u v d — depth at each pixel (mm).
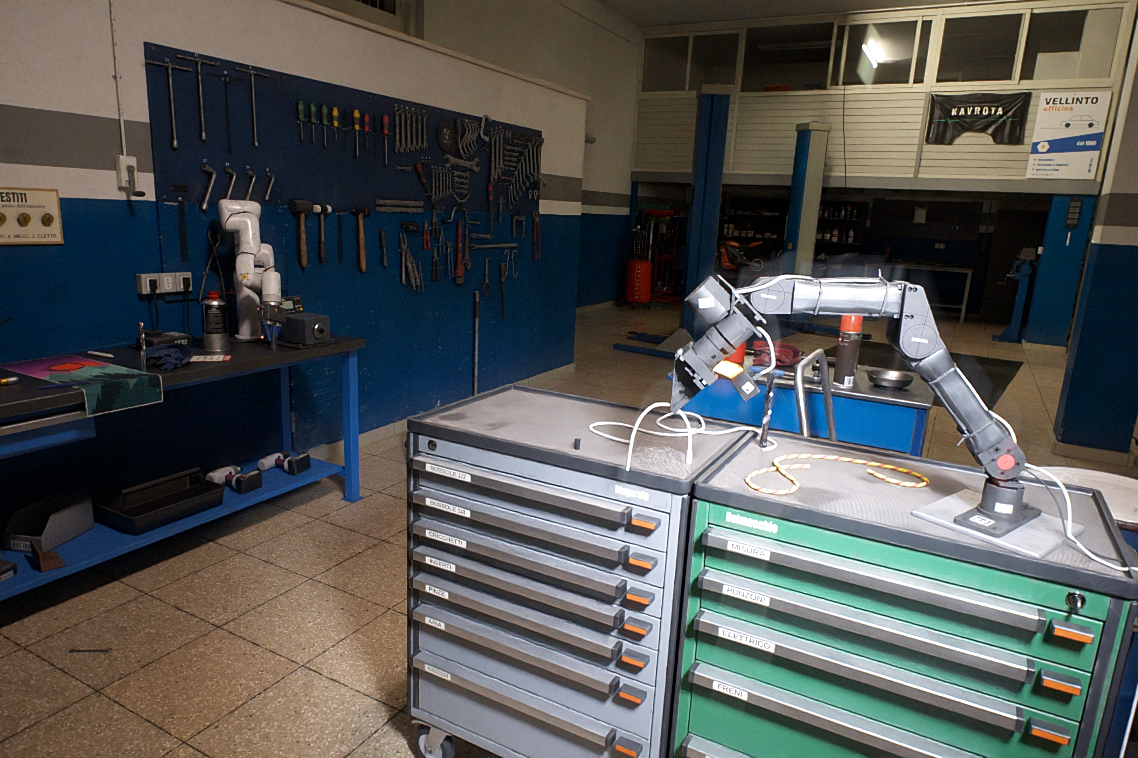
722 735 1454
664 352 7494
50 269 2758
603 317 10134
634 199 11337
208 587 2735
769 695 1361
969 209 11817
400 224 4370
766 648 1339
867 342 9096
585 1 9244
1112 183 4525
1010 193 11471
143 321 3102
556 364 6391
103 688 2158
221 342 3012
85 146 2801
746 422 2504
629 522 1470
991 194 11594
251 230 3112
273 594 2710
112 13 2797
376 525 3325
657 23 10476
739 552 1331
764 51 11899
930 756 1232
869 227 12585
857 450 1652
